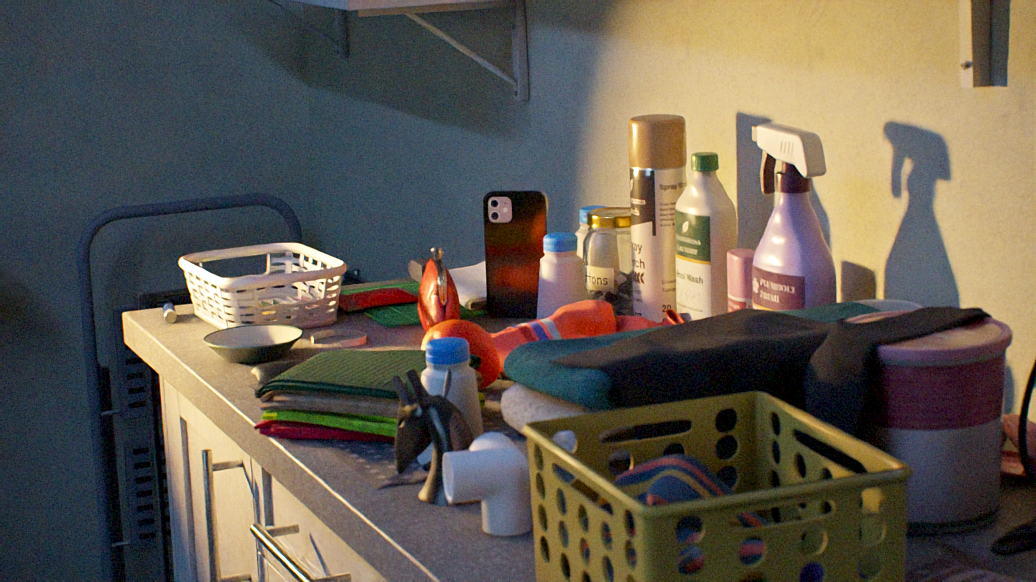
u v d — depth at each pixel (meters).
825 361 1.603
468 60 2.984
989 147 1.843
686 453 1.556
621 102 2.530
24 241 3.572
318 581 1.866
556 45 2.691
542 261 2.301
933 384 1.563
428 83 3.147
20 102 3.528
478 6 2.737
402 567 1.609
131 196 3.633
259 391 1.934
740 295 2.093
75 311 3.629
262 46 3.680
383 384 1.885
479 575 1.541
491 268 2.379
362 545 1.700
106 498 3.597
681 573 1.359
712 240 2.151
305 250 2.497
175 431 2.488
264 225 3.739
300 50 3.709
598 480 1.370
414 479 1.781
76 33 3.546
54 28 3.529
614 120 2.555
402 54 3.240
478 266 2.543
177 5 3.607
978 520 1.601
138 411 3.580
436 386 1.797
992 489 1.608
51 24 3.526
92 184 3.602
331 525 1.776
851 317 1.797
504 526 1.626
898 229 1.994
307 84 3.724
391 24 3.272
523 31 2.769
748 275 2.085
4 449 3.622
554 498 1.464
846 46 2.043
